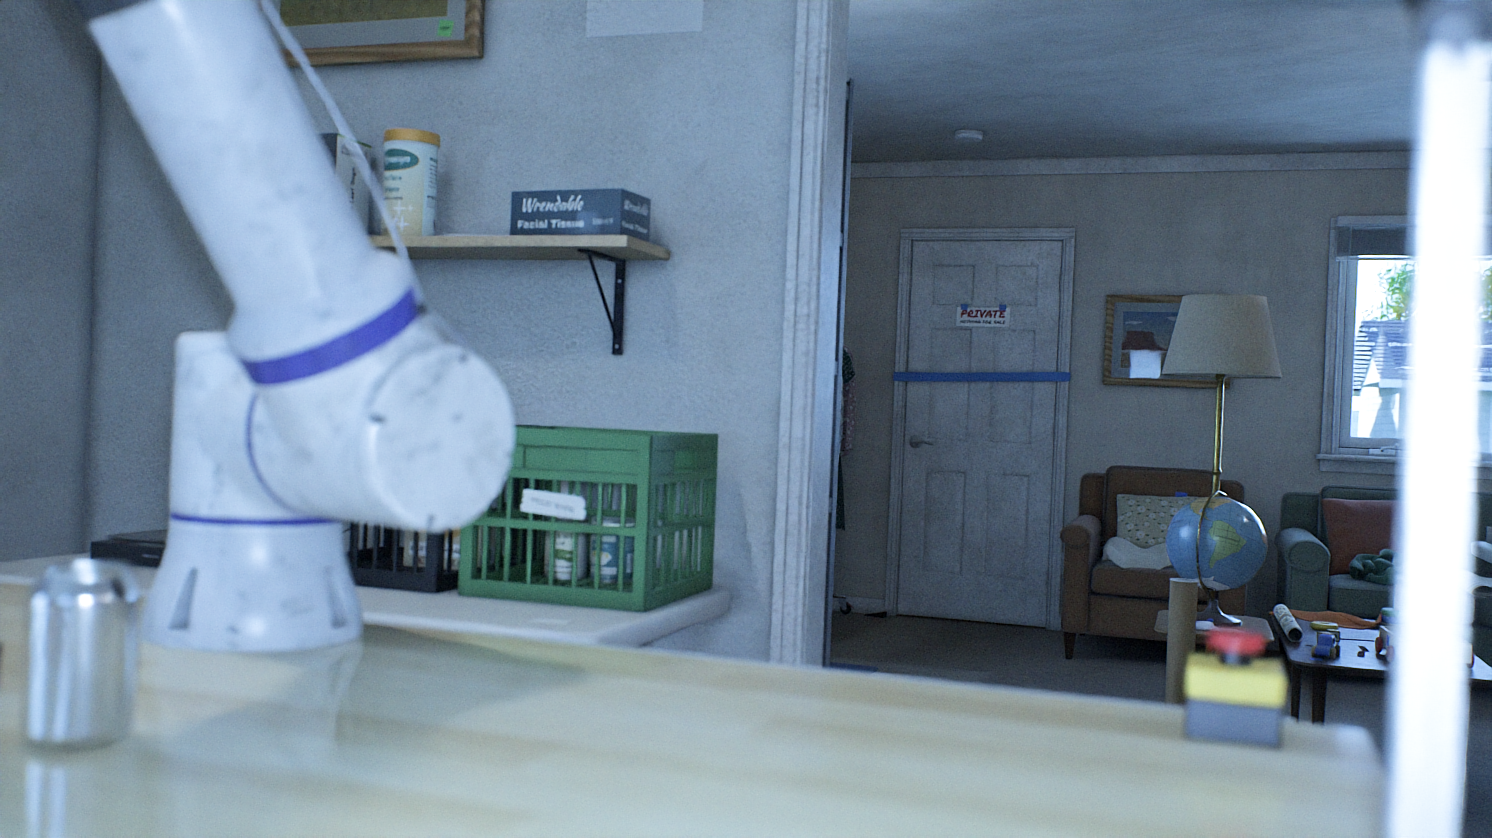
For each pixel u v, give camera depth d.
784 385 2.405
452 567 2.446
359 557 2.505
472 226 2.631
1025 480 6.927
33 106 2.765
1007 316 6.952
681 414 2.486
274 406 1.080
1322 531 6.243
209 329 2.832
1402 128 5.877
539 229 2.408
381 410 1.059
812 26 2.400
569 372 2.560
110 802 0.740
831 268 2.467
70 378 2.885
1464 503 0.478
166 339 2.868
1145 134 6.210
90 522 2.930
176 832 0.695
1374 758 0.964
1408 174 6.352
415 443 1.086
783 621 2.408
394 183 2.500
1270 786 0.876
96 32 0.961
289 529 1.220
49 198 2.813
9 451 2.744
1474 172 0.478
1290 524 6.350
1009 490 6.947
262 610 1.194
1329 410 6.447
